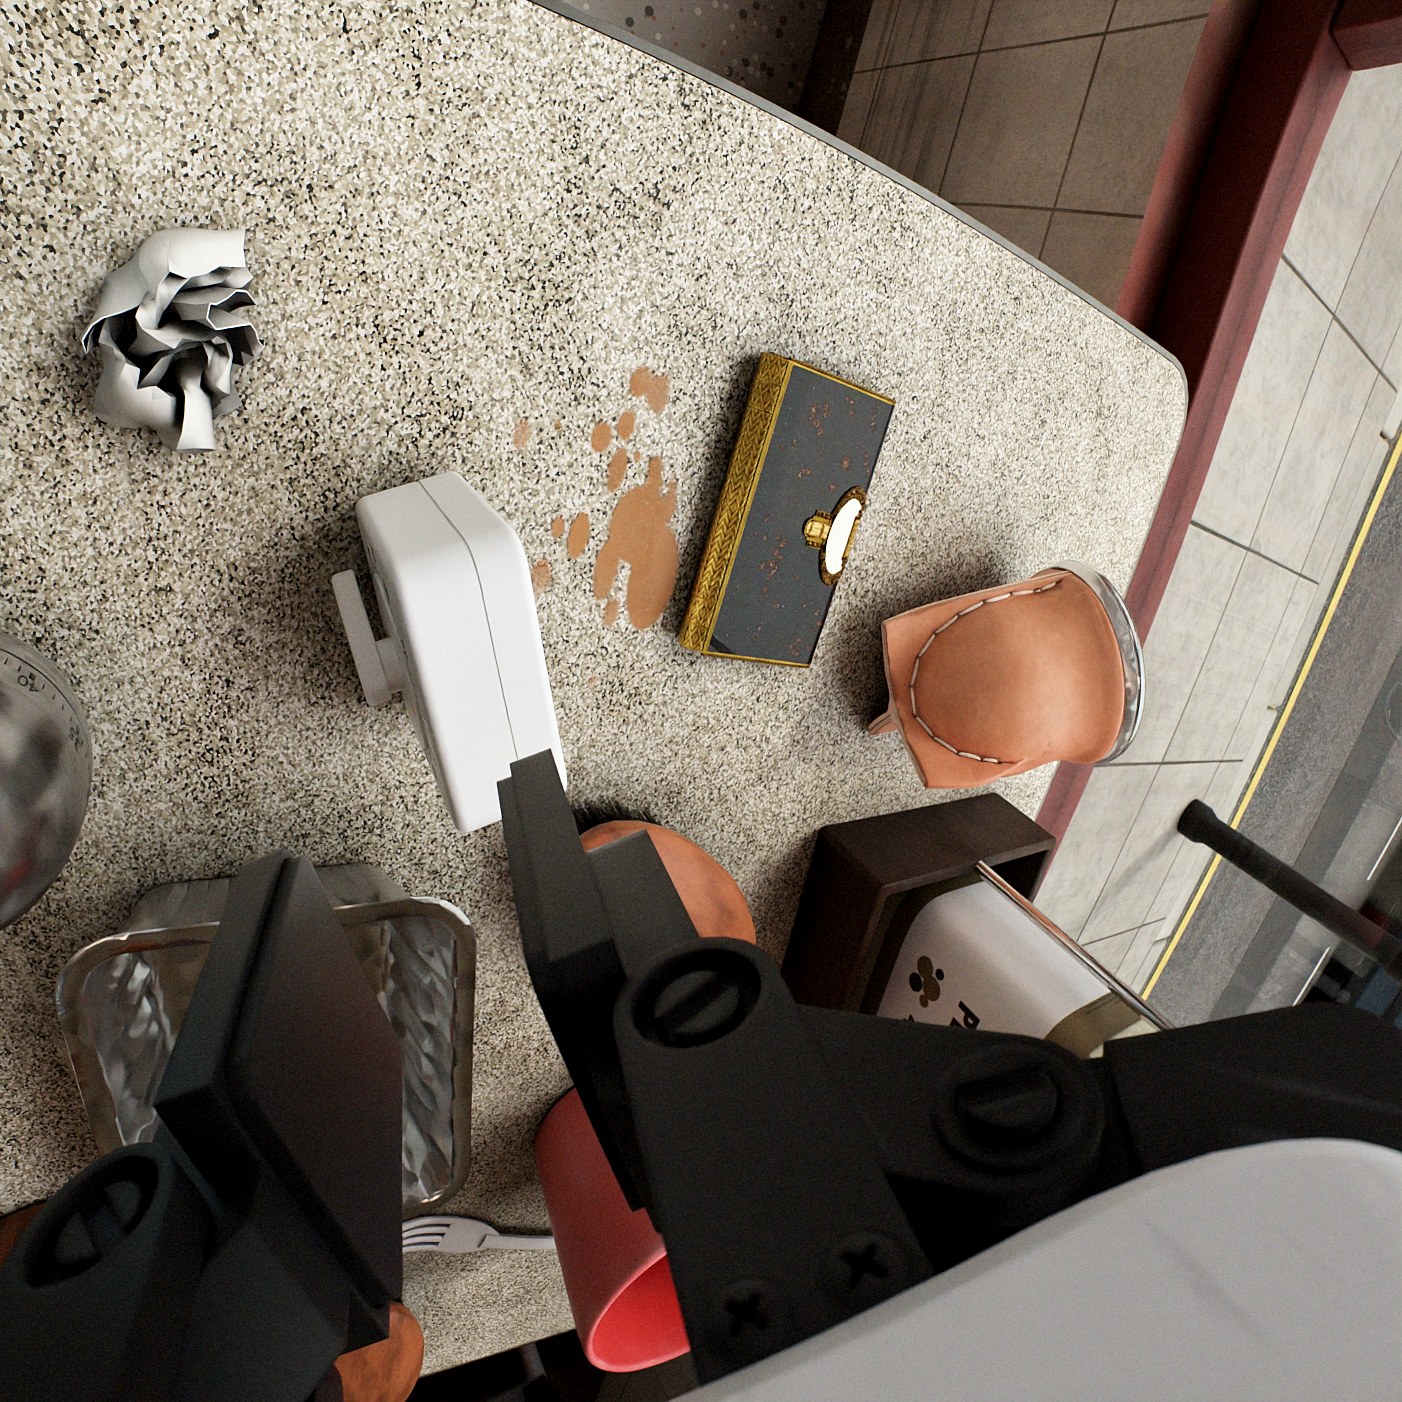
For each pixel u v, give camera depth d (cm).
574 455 24.7
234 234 17.0
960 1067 5.1
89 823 21.3
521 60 19.1
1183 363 61.9
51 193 15.4
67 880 21.5
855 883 35.3
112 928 22.8
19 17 14.2
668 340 24.6
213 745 22.5
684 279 24.0
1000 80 70.1
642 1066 5.2
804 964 38.6
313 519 21.6
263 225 17.9
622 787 30.8
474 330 21.7
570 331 23.0
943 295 28.9
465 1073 26.5
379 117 18.1
